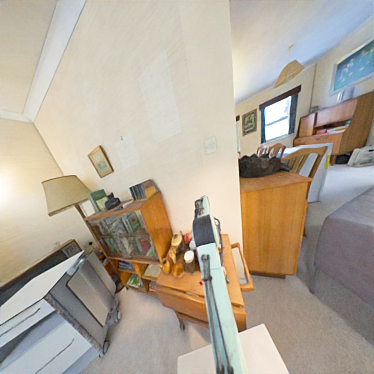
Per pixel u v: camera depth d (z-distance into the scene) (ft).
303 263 3.185
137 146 2.777
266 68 6.861
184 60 1.802
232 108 1.811
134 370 2.497
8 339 1.893
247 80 7.419
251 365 1.008
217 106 1.873
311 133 9.087
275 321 2.419
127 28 1.920
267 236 2.668
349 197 4.704
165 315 3.227
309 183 3.419
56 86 3.000
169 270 2.139
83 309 2.693
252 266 3.176
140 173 3.083
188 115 2.088
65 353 2.384
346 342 1.936
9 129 3.549
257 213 2.546
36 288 2.334
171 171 2.691
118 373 2.541
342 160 7.219
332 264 2.024
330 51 7.640
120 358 2.751
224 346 0.397
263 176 2.778
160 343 2.741
